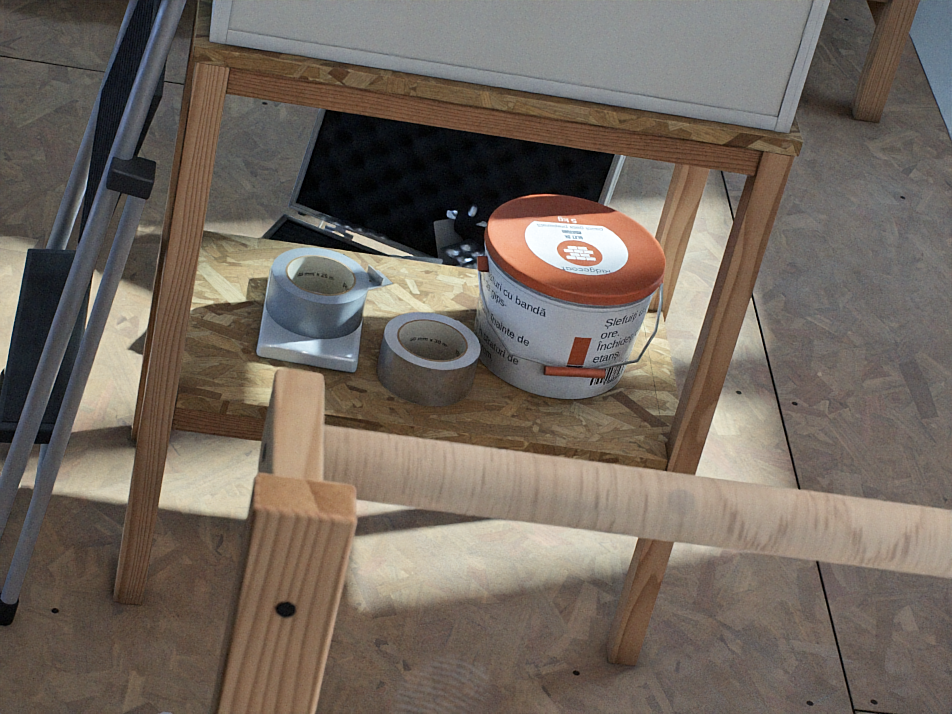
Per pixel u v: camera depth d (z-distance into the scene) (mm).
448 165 3454
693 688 2950
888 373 3602
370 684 2842
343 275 2860
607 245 2846
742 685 2972
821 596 3144
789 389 3515
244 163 3713
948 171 4148
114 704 2732
